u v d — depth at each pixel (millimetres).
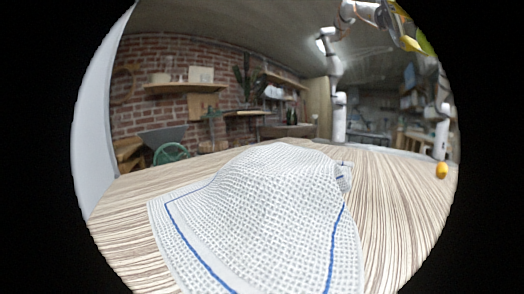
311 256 105
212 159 507
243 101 1575
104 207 98
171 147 747
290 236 132
